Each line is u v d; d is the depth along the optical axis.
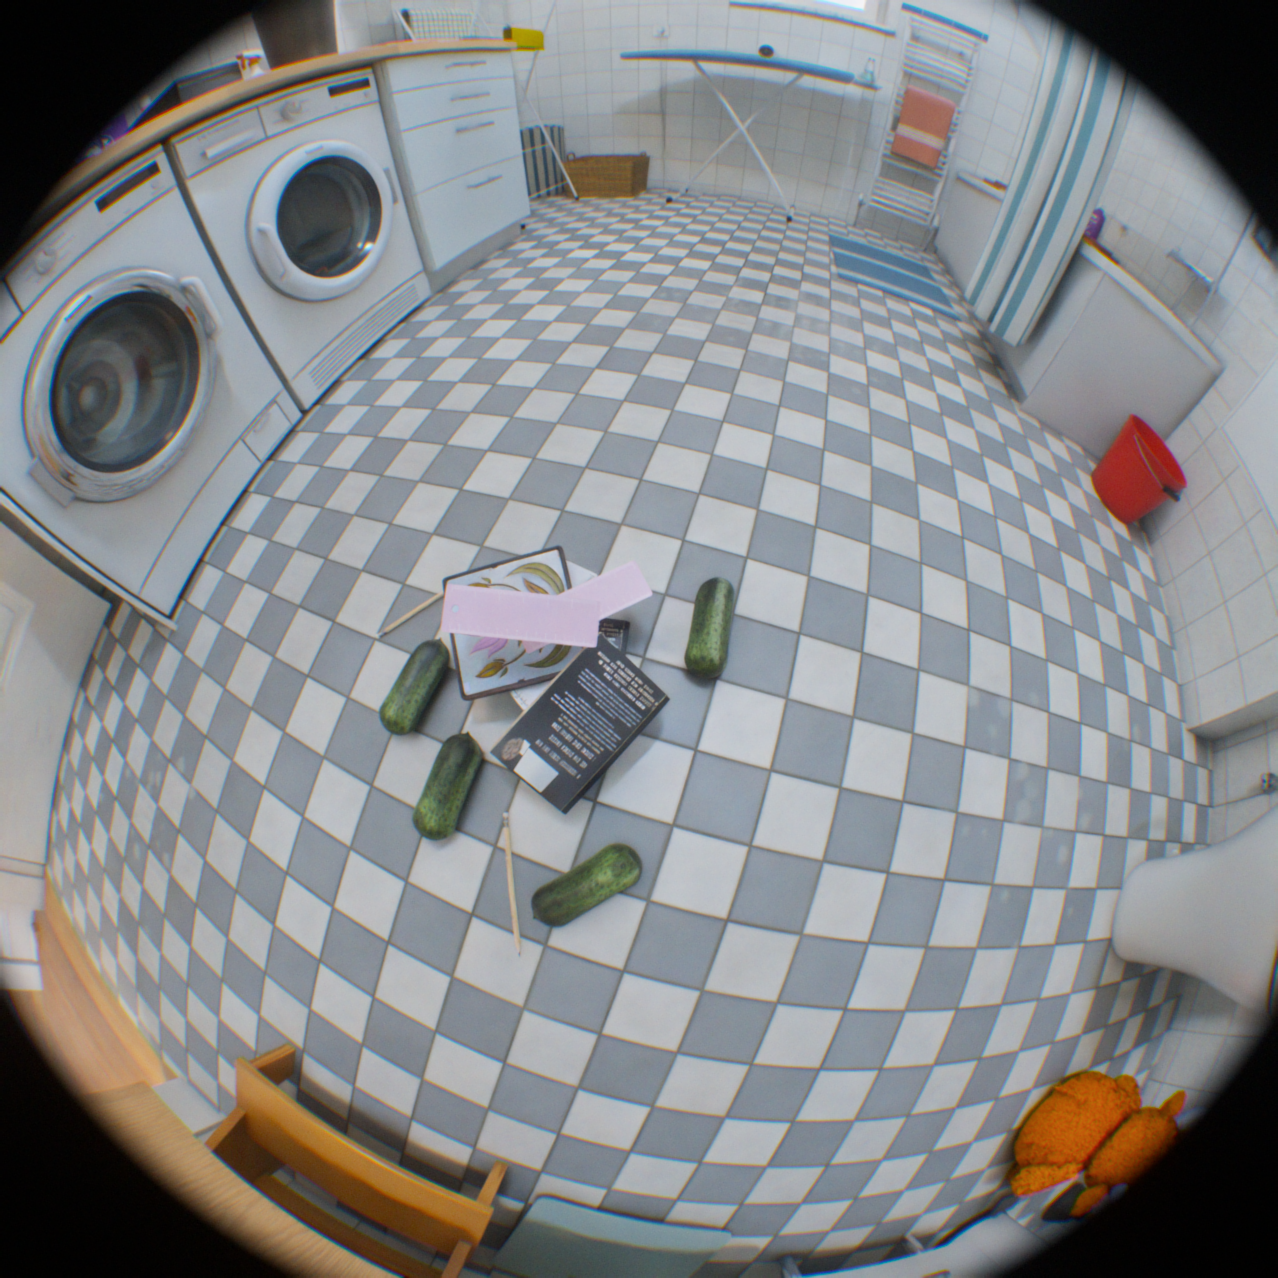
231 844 0.461
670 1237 0.206
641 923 0.464
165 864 0.421
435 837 0.464
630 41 0.834
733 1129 0.328
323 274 0.653
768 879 0.484
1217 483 0.439
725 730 0.561
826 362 0.900
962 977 0.402
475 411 0.811
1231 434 0.352
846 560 0.667
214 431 0.599
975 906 0.446
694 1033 0.400
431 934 0.445
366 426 0.812
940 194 1.208
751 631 0.617
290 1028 0.346
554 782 0.447
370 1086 0.326
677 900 0.476
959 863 0.475
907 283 1.218
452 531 0.686
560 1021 0.406
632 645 0.608
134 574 0.496
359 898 0.456
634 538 0.677
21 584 0.308
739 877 0.486
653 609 0.629
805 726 0.563
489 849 0.497
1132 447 0.614
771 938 0.453
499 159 0.898
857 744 0.551
